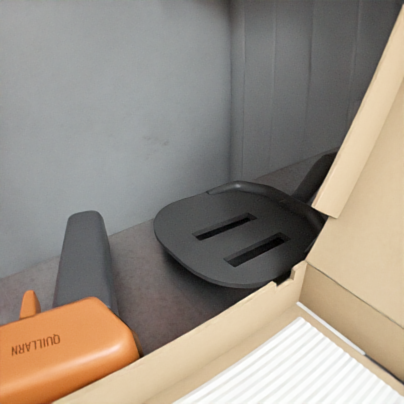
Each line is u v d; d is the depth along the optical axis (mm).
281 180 348
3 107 417
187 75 577
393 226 156
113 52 481
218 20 559
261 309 177
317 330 185
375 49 372
